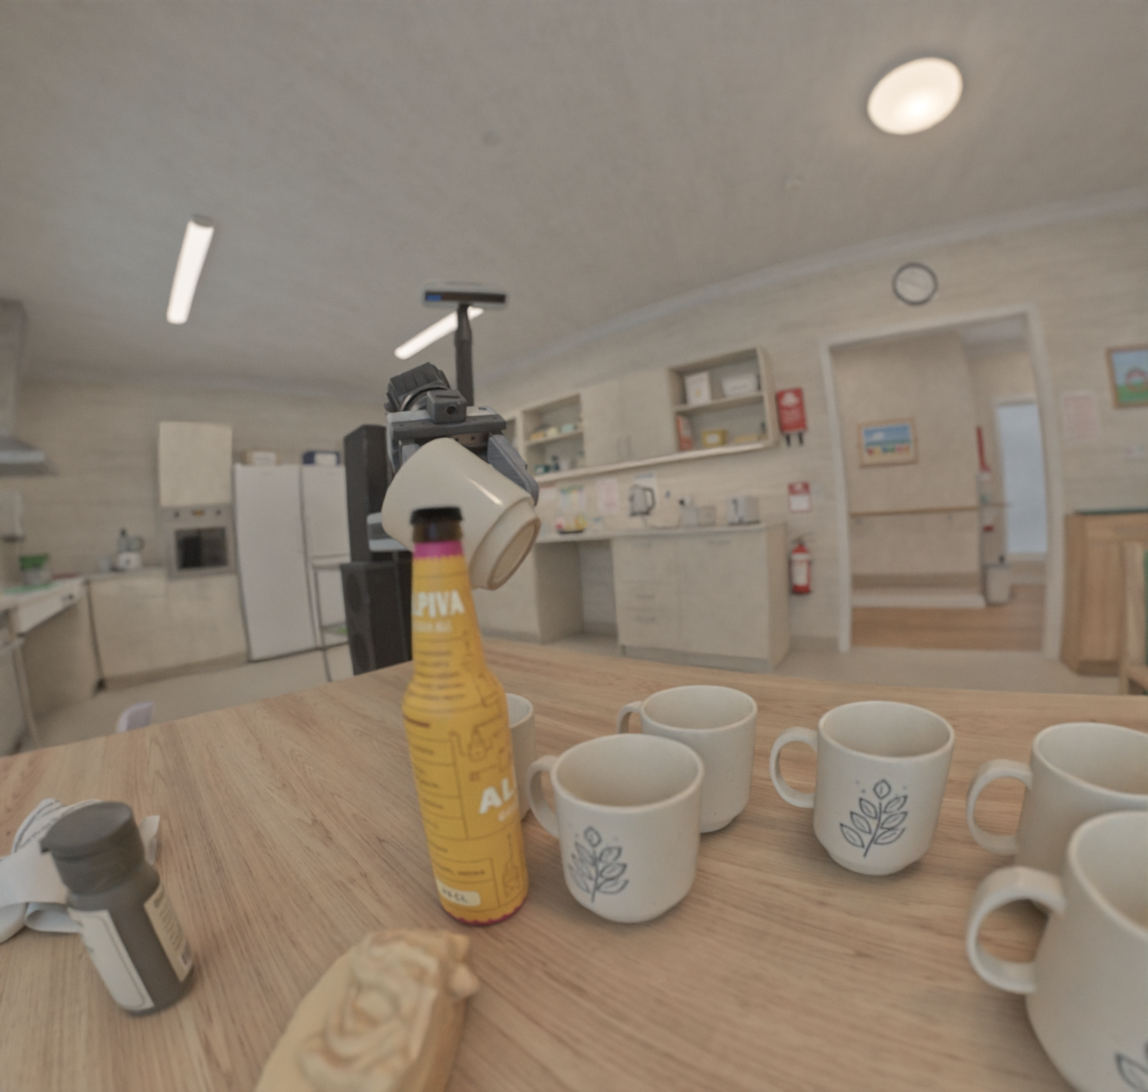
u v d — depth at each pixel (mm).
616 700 540
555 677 647
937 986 121
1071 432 1737
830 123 1418
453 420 418
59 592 1580
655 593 3042
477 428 428
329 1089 86
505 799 213
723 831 271
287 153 1441
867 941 157
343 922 201
